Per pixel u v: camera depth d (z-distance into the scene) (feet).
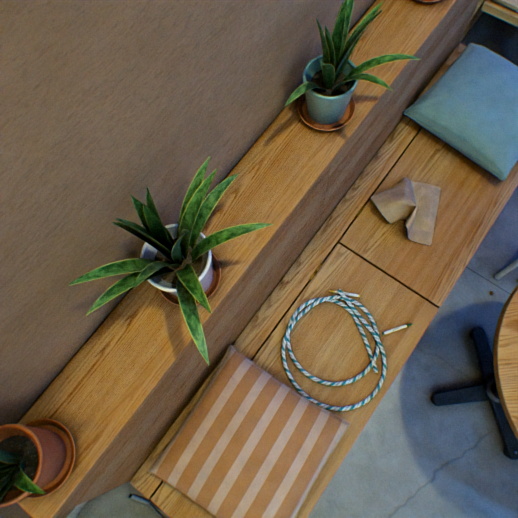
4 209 1.669
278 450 3.591
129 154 2.108
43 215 1.861
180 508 3.877
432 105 4.688
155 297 2.901
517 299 3.308
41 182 1.746
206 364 3.838
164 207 2.691
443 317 5.714
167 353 2.782
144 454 3.839
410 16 3.561
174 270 2.600
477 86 4.614
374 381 4.150
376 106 3.579
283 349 4.236
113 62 1.700
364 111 3.292
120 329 2.843
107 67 1.689
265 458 3.565
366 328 4.310
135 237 2.607
